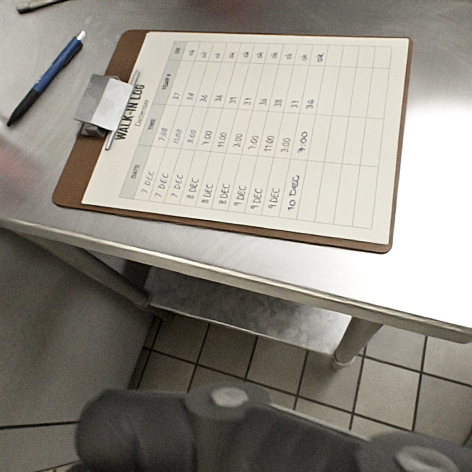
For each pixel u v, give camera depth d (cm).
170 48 42.6
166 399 7.2
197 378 116.3
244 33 41.9
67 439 94.1
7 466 76.5
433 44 37.9
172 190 35.9
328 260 31.7
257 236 33.4
